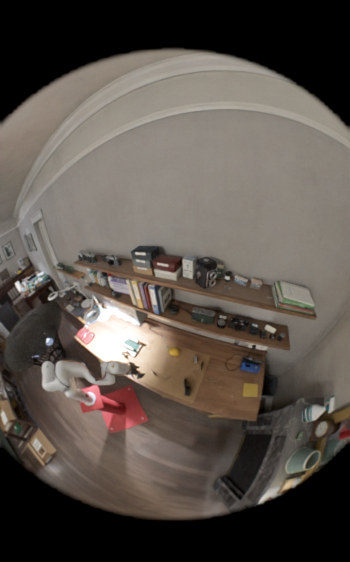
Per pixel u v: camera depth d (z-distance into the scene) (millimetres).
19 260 2877
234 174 466
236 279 717
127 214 827
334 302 493
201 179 542
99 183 755
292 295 516
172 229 767
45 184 970
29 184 1074
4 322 1753
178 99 272
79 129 475
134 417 1133
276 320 786
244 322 768
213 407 724
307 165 262
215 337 1157
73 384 645
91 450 645
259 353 1009
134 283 894
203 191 575
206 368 990
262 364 929
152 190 670
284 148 275
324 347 591
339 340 444
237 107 222
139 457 697
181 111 323
